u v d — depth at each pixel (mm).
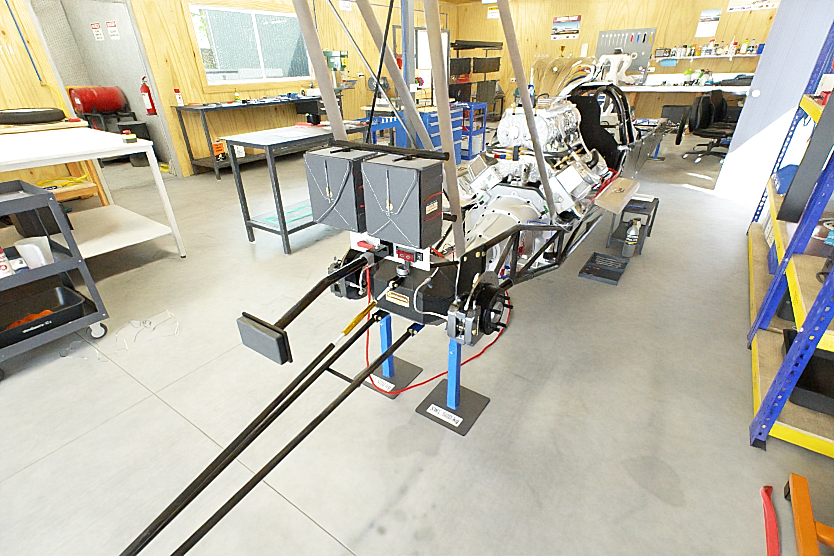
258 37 6276
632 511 1444
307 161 1340
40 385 2075
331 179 1309
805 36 3907
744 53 7512
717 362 2129
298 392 1374
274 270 3165
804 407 1709
